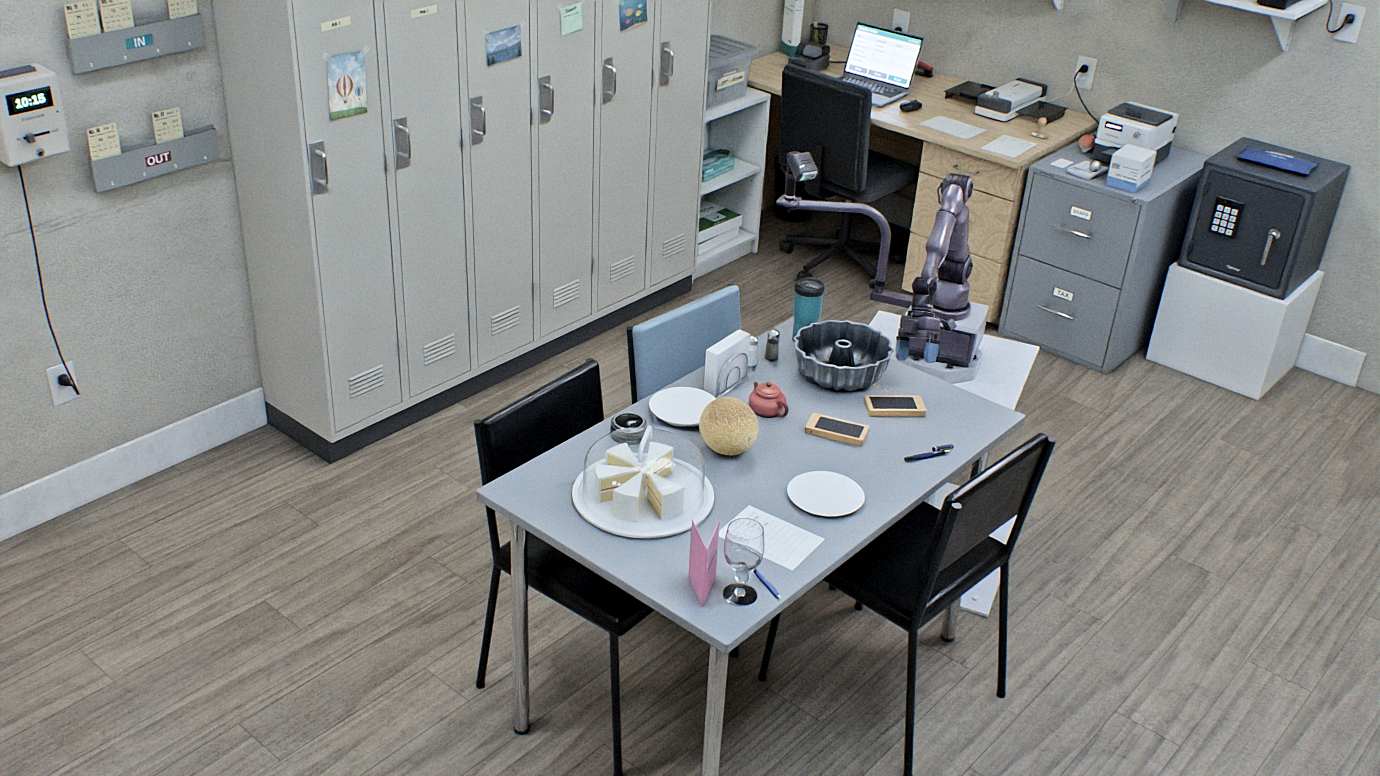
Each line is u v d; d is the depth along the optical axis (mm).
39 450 4039
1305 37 4900
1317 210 4803
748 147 5820
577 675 3653
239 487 4321
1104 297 5097
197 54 3959
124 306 4079
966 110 5526
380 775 3326
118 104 3831
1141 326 5311
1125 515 4417
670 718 3533
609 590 3224
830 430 3350
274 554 4039
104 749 3359
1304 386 5205
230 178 4195
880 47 5701
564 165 4760
